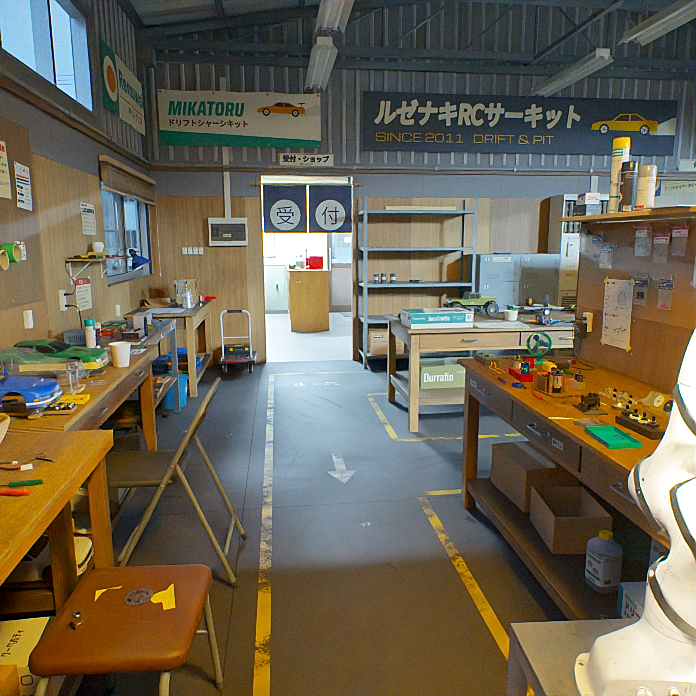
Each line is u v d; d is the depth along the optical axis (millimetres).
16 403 2068
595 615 1824
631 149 6491
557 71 6222
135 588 1488
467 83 6167
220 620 2052
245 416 4457
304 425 4233
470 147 6257
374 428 4159
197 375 5228
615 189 2419
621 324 2515
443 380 4303
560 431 1816
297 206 6132
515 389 2260
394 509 2899
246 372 5966
